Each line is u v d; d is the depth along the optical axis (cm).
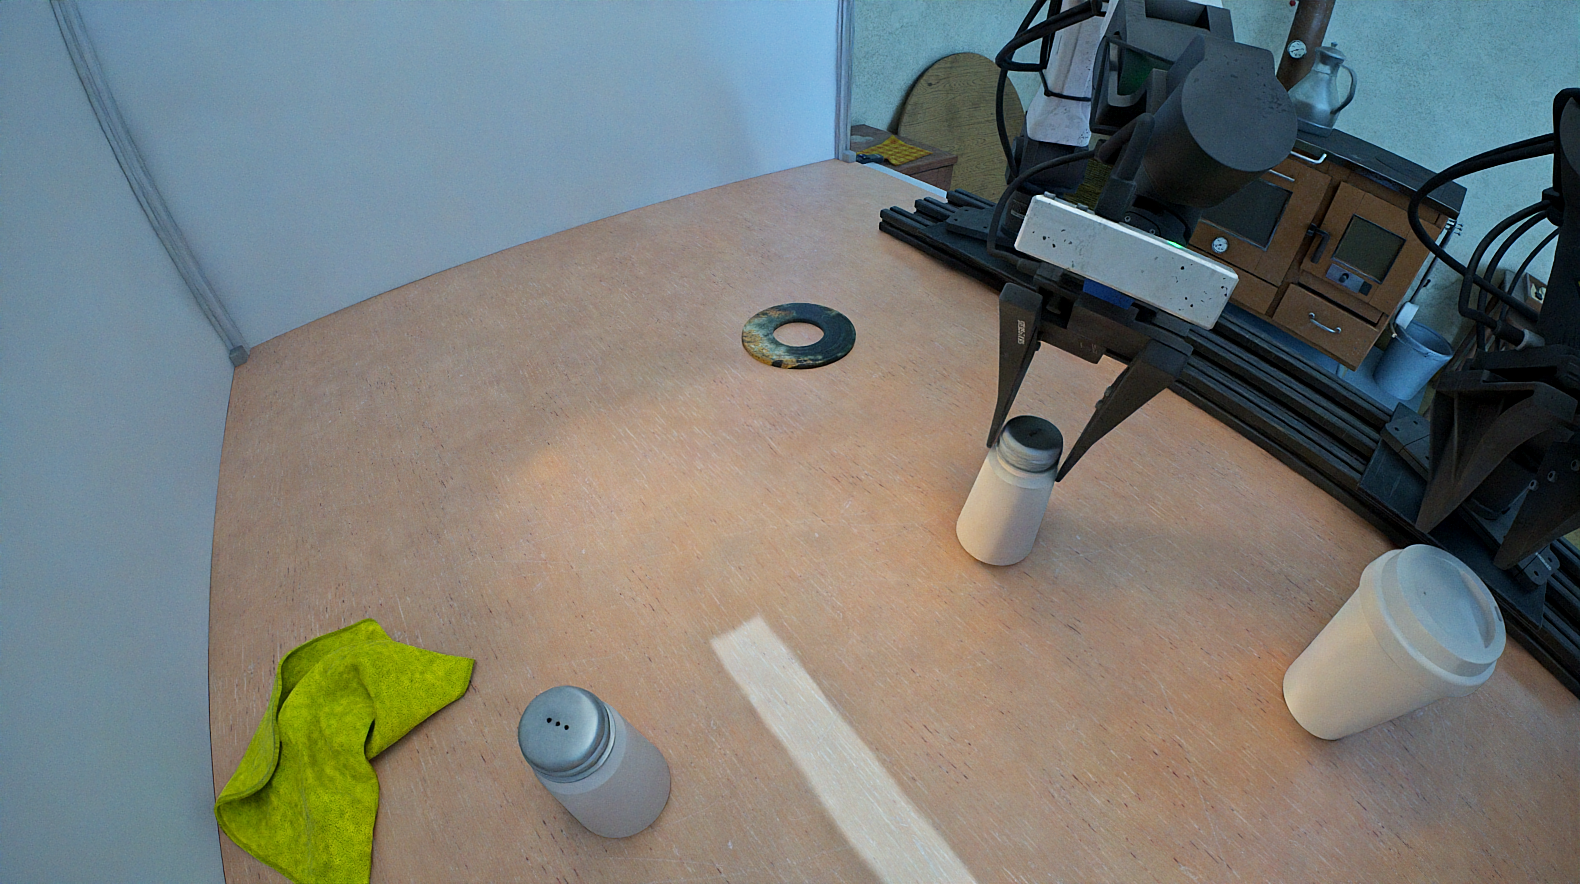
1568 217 16.0
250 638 35.7
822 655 35.9
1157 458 47.5
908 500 44.8
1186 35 26.1
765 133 91.5
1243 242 172.2
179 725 27.7
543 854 27.6
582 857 27.6
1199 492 44.7
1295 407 49.2
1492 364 20.4
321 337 64.4
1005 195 33.7
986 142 218.2
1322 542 40.4
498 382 56.3
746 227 80.6
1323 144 140.1
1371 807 26.2
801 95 90.7
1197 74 20.8
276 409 54.6
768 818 29.2
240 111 48.8
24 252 25.3
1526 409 16.0
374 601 38.4
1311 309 162.2
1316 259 150.6
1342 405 50.4
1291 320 169.5
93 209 35.8
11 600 18.1
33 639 18.8
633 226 82.1
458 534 42.8
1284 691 31.9
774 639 36.8
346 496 45.7
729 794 30.1
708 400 53.6
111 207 39.2
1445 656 20.7
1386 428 43.4
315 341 63.9
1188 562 39.9
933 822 28.8
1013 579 39.5
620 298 67.2
